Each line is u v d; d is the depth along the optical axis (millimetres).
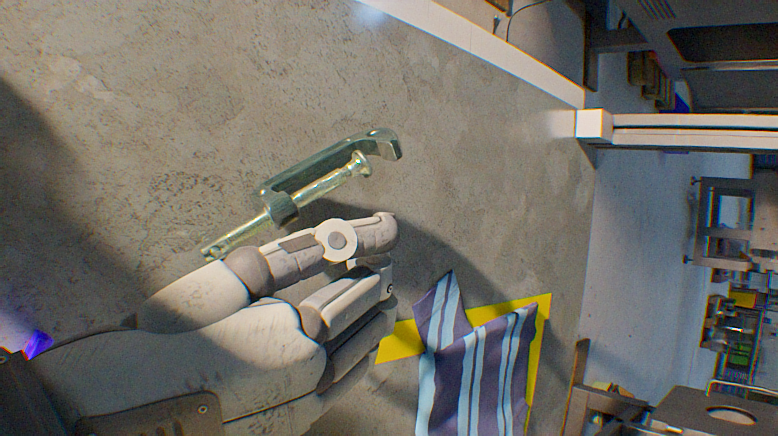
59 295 205
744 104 2291
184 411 117
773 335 8612
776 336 8618
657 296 3952
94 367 109
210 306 130
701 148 507
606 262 2875
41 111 193
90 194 214
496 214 463
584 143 600
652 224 3592
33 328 196
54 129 199
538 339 552
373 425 368
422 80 375
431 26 382
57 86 197
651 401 4408
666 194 3867
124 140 225
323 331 143
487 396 468
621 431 1847
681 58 2045
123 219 228
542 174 523
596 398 2511
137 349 116
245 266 141
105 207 220
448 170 406
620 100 2872
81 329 214
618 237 3000
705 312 6444
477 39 427
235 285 136
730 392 8714
